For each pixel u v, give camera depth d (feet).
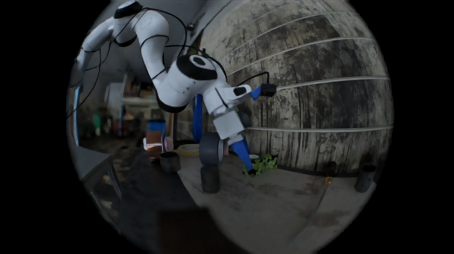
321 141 0.671
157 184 0.501
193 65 0.593
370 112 0.236
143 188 0.394
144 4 2.328
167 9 4.158
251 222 0.276
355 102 0.394
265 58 1.171
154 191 0.414
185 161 1.019
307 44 0.716
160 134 0.901
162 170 0.724
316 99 0.730
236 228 0.245
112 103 14.285
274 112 1.098
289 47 0.896
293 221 0.212
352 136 0.409
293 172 0.697
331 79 0.586
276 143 1.057
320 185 0.395
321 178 0.466
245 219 0.302
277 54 1.032
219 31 2.125
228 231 0.227
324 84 0.653
